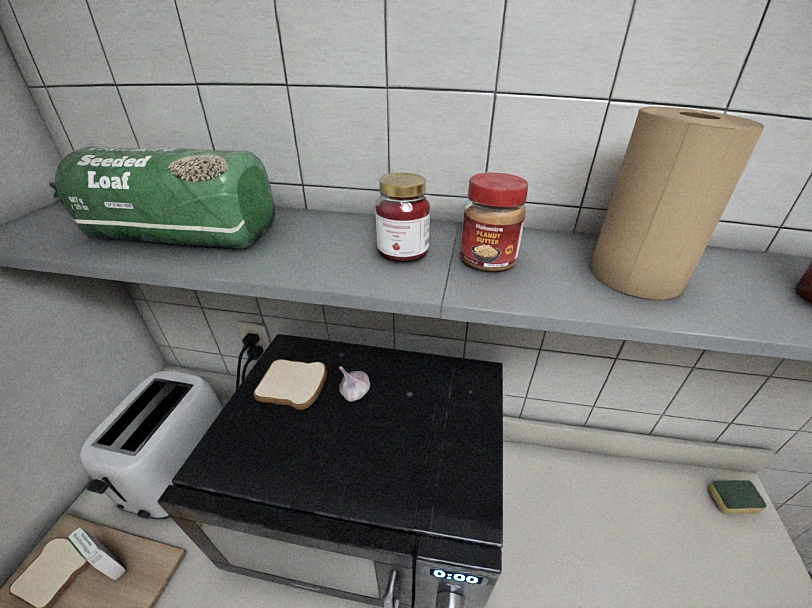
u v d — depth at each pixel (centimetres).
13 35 55.5
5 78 57.2
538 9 44.5
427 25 47.4
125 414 74.8
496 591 67.2
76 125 63.5
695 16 42.1
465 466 57.0
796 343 38.7
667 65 45.6
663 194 38.1
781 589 66.3
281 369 70.9
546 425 88.2
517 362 80.0
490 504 52.3
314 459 57.3
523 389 84.6
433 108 53.4
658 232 40.2
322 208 65.8
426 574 49.6
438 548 47.6
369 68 51.6
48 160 66.1
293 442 59.7
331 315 80.7
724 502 78.0
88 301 77.7
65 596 62.0
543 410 87.7
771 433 80.5
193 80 56.1
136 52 54.7
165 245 53.8
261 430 61.3
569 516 78.6
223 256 51.4
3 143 58.5
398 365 74.3
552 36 46.0
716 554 71.9
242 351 83.4
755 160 50.0
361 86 53.5
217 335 91.0
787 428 78.8
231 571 66.8
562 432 88.2
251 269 48.7
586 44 45.8
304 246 54.2
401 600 59.2
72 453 77.0
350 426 62.5
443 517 50.7
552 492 82.9
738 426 80.8
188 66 54.9
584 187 56.5
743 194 52.9
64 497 75.8
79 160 48.6
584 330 42.0
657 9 42.5
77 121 63.0
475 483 54.8
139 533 73.1
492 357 80.3
